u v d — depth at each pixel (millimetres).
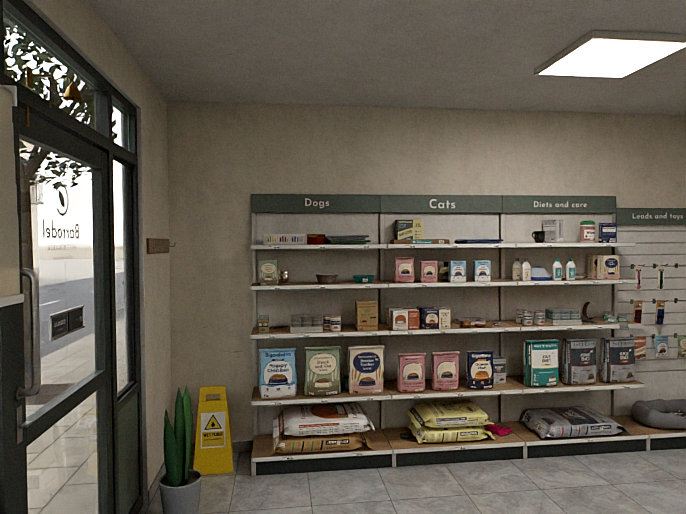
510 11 2406
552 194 4279
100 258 2536
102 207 2532
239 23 2517
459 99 3878
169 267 3898
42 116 1918
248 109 3947
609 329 4335
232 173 3944
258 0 2281
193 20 2480
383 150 4088
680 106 4122
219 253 3947
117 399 2765
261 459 3554
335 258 4024
